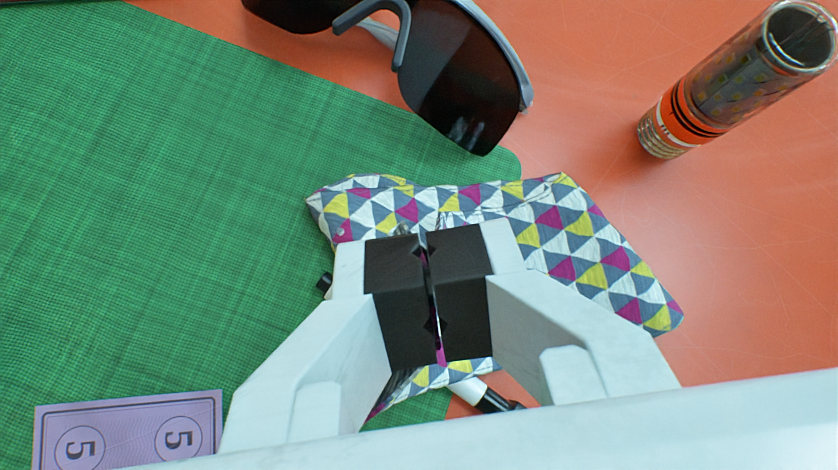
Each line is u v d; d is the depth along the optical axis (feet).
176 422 0.689
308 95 0.817
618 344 0.216
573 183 0.795
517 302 0.252
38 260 0.721
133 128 0.775
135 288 0.726
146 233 0.744
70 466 0.667
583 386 0.202
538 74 0.876
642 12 0.925
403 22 0.731
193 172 0.771
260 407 0.217
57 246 0.727
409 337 0.291
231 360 0.720
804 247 0.860
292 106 0.810
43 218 0.733
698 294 0.822
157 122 0.781
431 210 0.782
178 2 0.831
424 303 0.279
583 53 0.894
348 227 0.721
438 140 0.825
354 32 0.854
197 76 0.803
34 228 0.729
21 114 0.761
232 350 0.723
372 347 0.280
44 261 0.721
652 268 0.823
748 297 0.830
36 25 0.792
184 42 0.813
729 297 0.827
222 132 0.789
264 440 0.205
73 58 0.788
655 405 0.166
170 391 0.703
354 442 0.171
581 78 0.883
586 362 0.211
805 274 0.850
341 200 0.732
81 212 0.741
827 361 0.822
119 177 0.757
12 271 0.714
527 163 0.838
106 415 0.681
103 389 0.695
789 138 0.902
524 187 0.818
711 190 0.864
